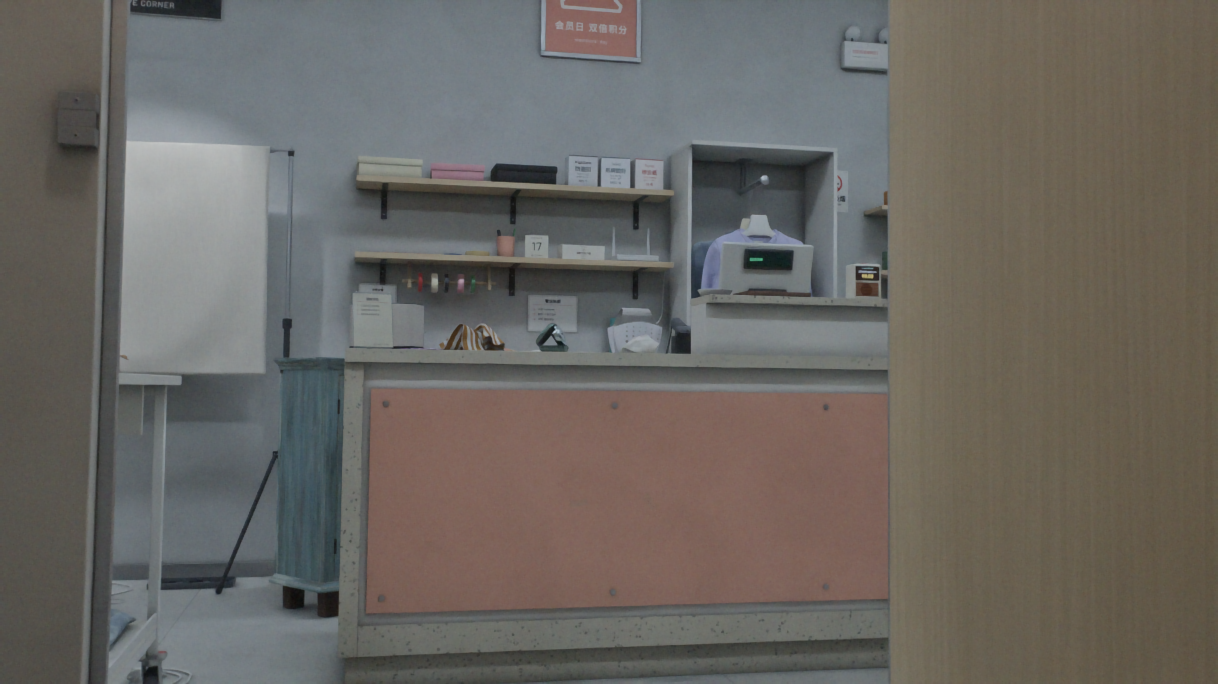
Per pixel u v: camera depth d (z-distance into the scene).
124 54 1.148
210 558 4.992
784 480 3.423
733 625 3.363
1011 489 1.008
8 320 1.085
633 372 3.355
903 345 1.226
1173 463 0.801
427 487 3.207
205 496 4.999
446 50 5.305
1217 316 0.761
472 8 5.339
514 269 5.317
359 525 3.158
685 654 3.356
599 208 5.419
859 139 5.708
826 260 5.343
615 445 3.322
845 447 3.468
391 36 5.256
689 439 3.369
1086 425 0.901
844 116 5.697
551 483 3.279
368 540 3.168
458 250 5.273
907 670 1.203
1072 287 0.923
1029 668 0.975
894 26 1.266
